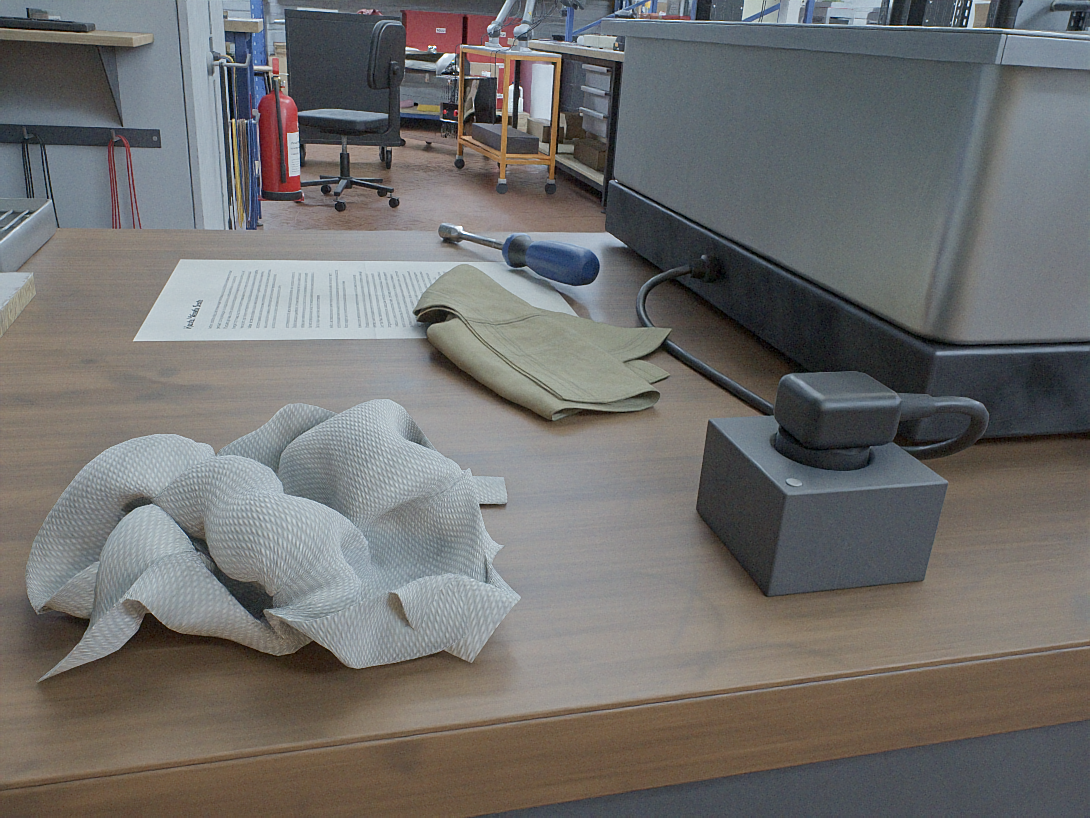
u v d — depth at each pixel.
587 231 4.698
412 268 0.781
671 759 0.308
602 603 0.342
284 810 0.275
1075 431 0.504
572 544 0.379
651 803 0.342
